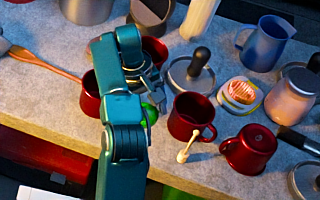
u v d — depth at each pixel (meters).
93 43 0.946
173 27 1.426
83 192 1.760
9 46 1.270
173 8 1.338
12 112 1.196
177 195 1.619
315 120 1.274
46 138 1.207
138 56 0.966
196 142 1.197
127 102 0.845
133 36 0.934
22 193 1.190
